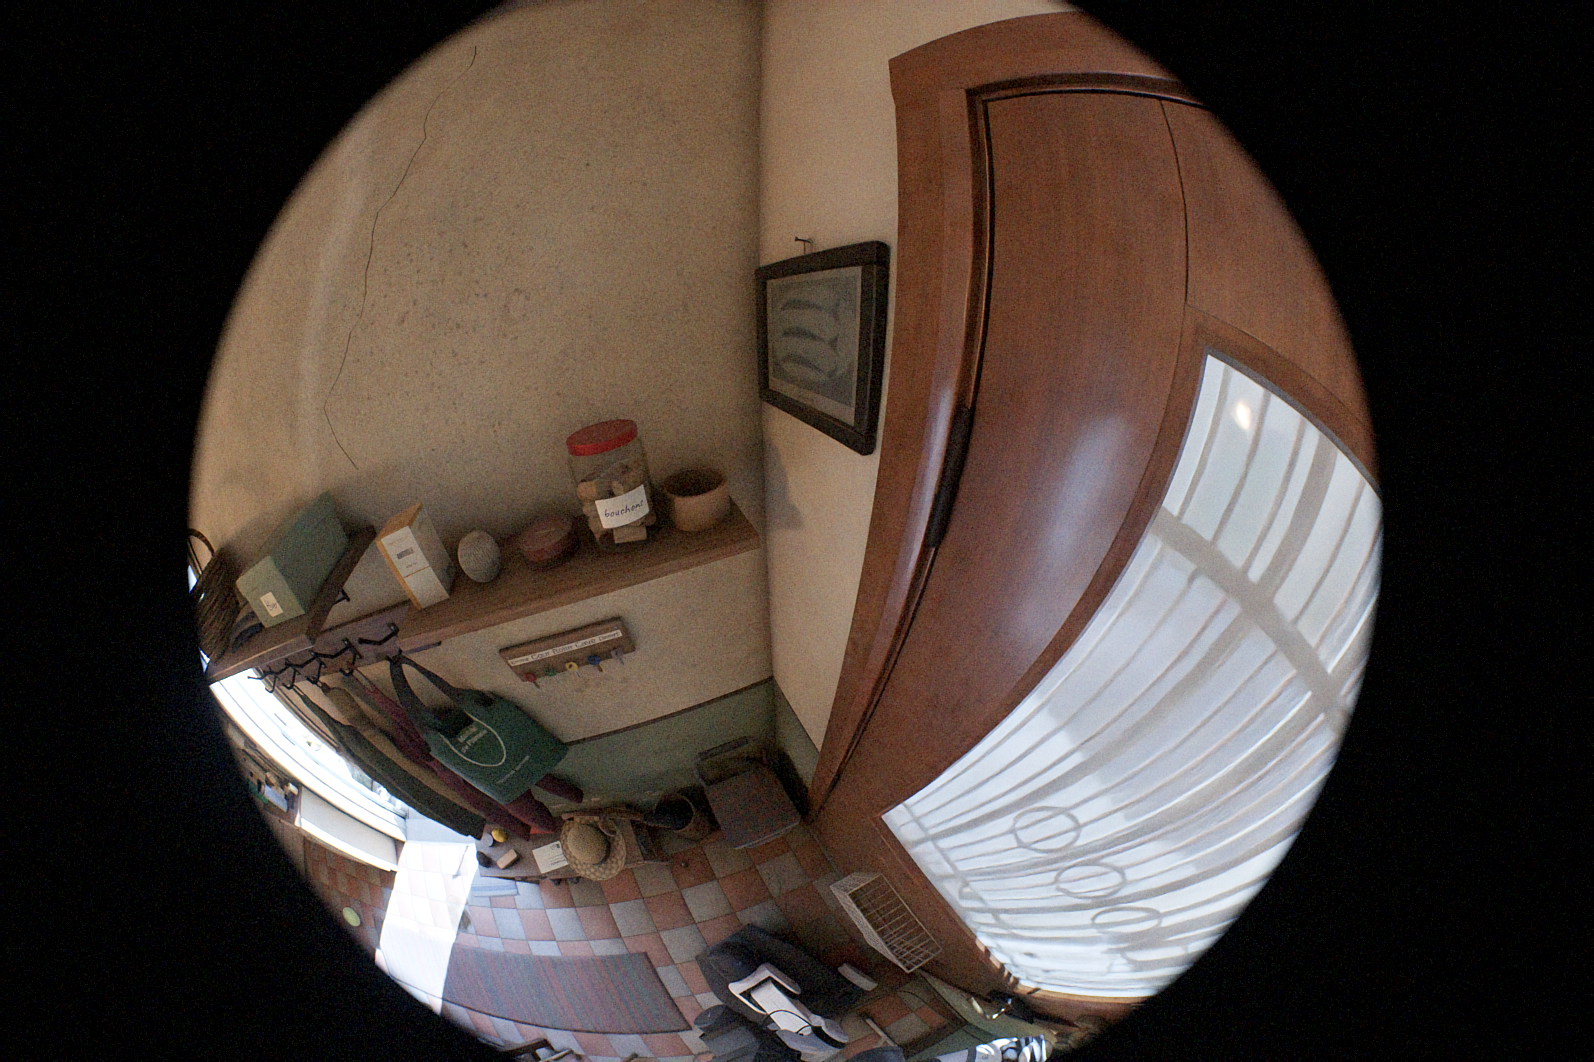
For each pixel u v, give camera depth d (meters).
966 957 0.257
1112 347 0.104
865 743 0.490
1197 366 0.067
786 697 0.868
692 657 0.737
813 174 0.231
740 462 0.545
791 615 0.643
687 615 0.663
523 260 0.246
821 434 0.384
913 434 0.240
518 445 0.364
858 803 0.596
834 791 0.732
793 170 0.251
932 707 0.317
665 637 0.666
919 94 0.090
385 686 0.351
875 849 0.579
